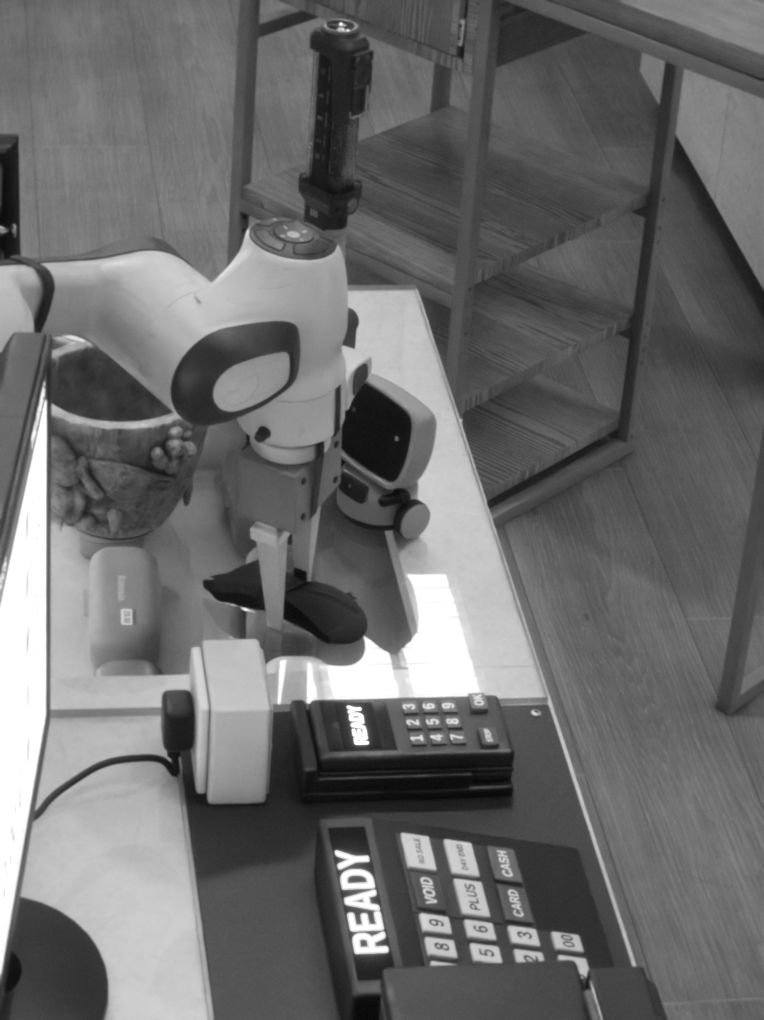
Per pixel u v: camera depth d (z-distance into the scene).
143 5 6.018
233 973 1.923
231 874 2.017
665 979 3.342
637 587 4.108
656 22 3.471
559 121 5.619
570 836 2.087
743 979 3.352
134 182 5.212
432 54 3.753
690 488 4.373
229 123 5.486
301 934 1.965
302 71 5.749
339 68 2.545
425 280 3.928
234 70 5.728
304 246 2.048
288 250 2.041
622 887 3.492
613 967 1.783
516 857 2.016
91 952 1.909
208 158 5.331
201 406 2.032
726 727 3.813
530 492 4.275
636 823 3.610
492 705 2.160
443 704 2.152
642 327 4.318
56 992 1.859
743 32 3.437
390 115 5.580
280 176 4.158
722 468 4.436
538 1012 1.739
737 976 3.356
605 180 4.235
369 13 3.803
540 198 4.158
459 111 4.428
